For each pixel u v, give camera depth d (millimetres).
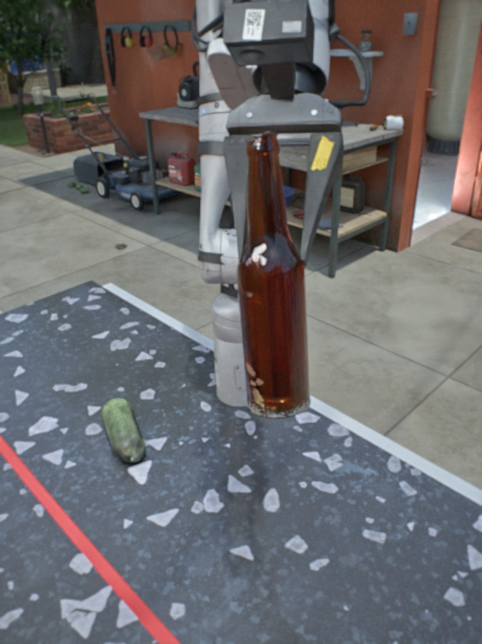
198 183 4070
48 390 1047
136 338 1210
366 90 483
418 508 776
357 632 618
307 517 769
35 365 1124
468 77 5744
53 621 636
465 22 5473
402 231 3661
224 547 727
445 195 4883
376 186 3638
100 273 3540
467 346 2673
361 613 638
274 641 612
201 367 1105
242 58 422
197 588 674
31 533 751
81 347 1182
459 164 4282
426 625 621
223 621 635
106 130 7162
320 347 2698
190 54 4445
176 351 1160
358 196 3520
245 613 643
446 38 5653
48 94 12871
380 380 2445
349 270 3490
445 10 5556
